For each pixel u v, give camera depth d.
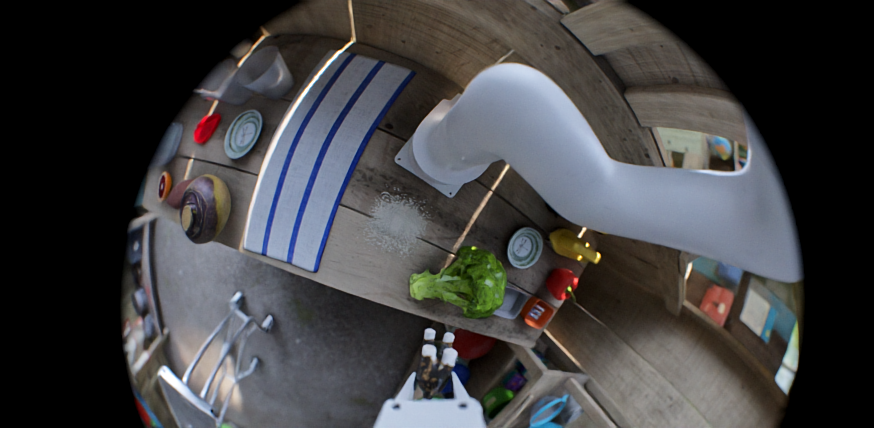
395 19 0.083
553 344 1.076
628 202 0.115
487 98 0.090
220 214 0.151
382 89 0.211
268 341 1.104
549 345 1.096
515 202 0.403
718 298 0.677
